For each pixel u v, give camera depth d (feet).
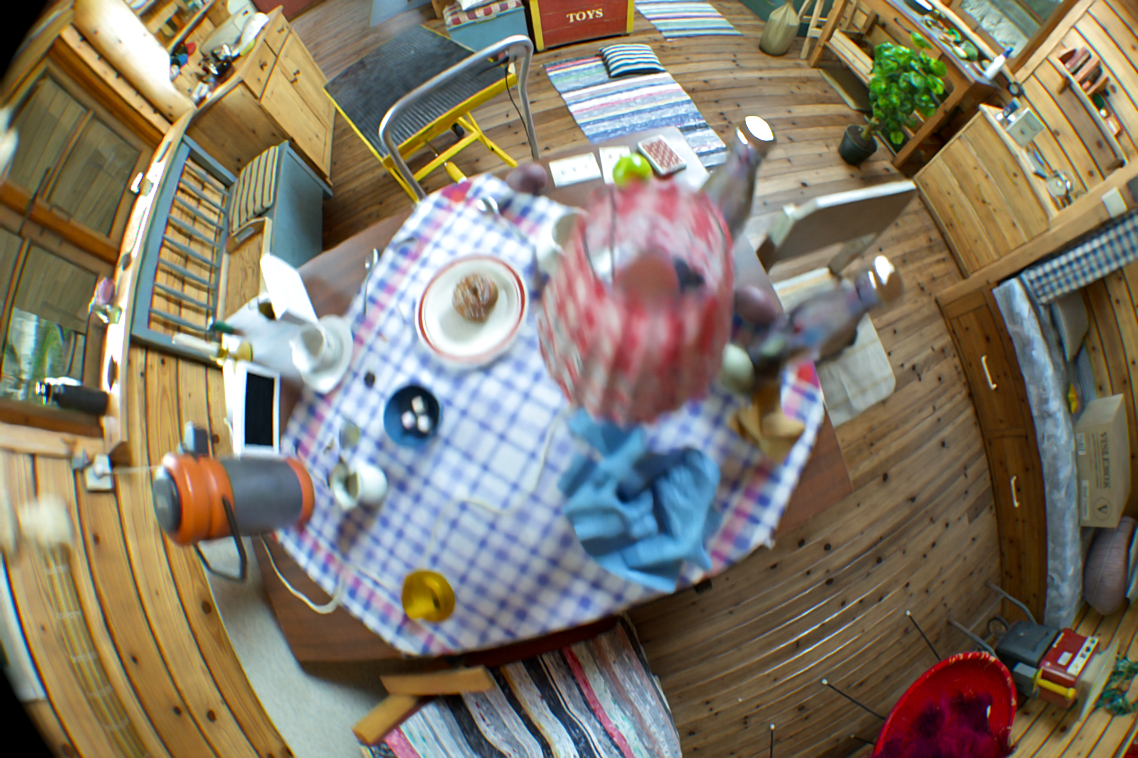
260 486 1.349
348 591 1.661
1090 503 2.035
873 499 4.023
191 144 2.406
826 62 5.669
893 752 1.890
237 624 1.420
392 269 2.019
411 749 1.460
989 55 2.311
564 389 1.054
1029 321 2.817
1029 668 1.641
